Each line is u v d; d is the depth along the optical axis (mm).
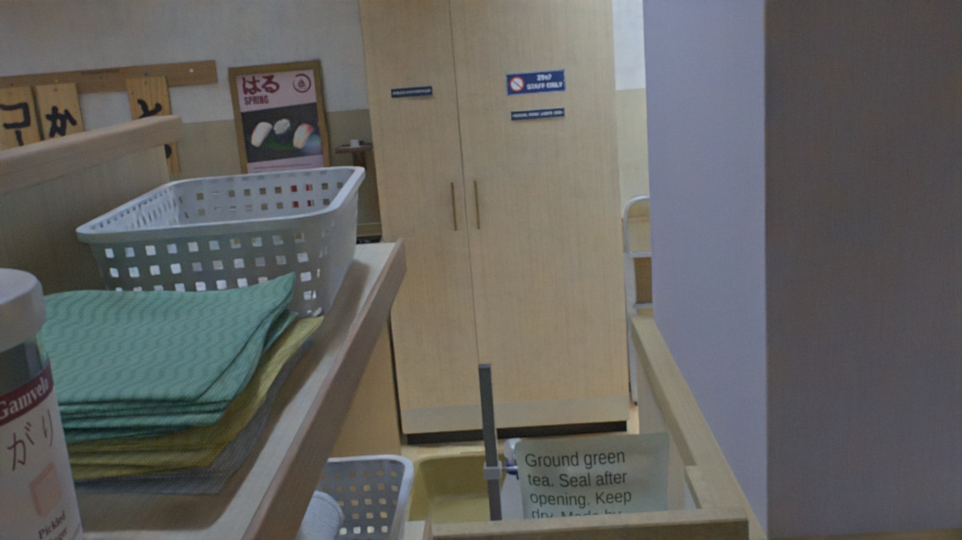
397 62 3829
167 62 4389
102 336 475
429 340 4104
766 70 833
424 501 2292
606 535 882
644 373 1588
